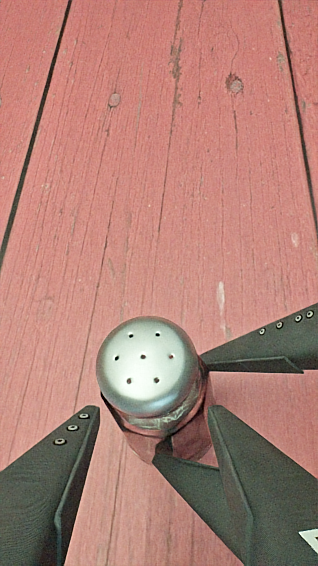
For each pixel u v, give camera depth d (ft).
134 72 1.312
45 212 1.076
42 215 1.072
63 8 1.549
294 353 0.550
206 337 0.859
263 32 1.331
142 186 1.078
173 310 0.898
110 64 1.347
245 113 1.163
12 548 0.240
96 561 0.693
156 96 1.243
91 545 0.705
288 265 0.917
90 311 0.921
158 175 1.090
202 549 0.683
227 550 0.678
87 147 1.173
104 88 1.291
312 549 0.238
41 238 1.036
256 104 1.175
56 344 0.893
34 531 0.257
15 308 0.948
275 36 1.314
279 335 0.587
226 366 0.665
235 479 0.320
